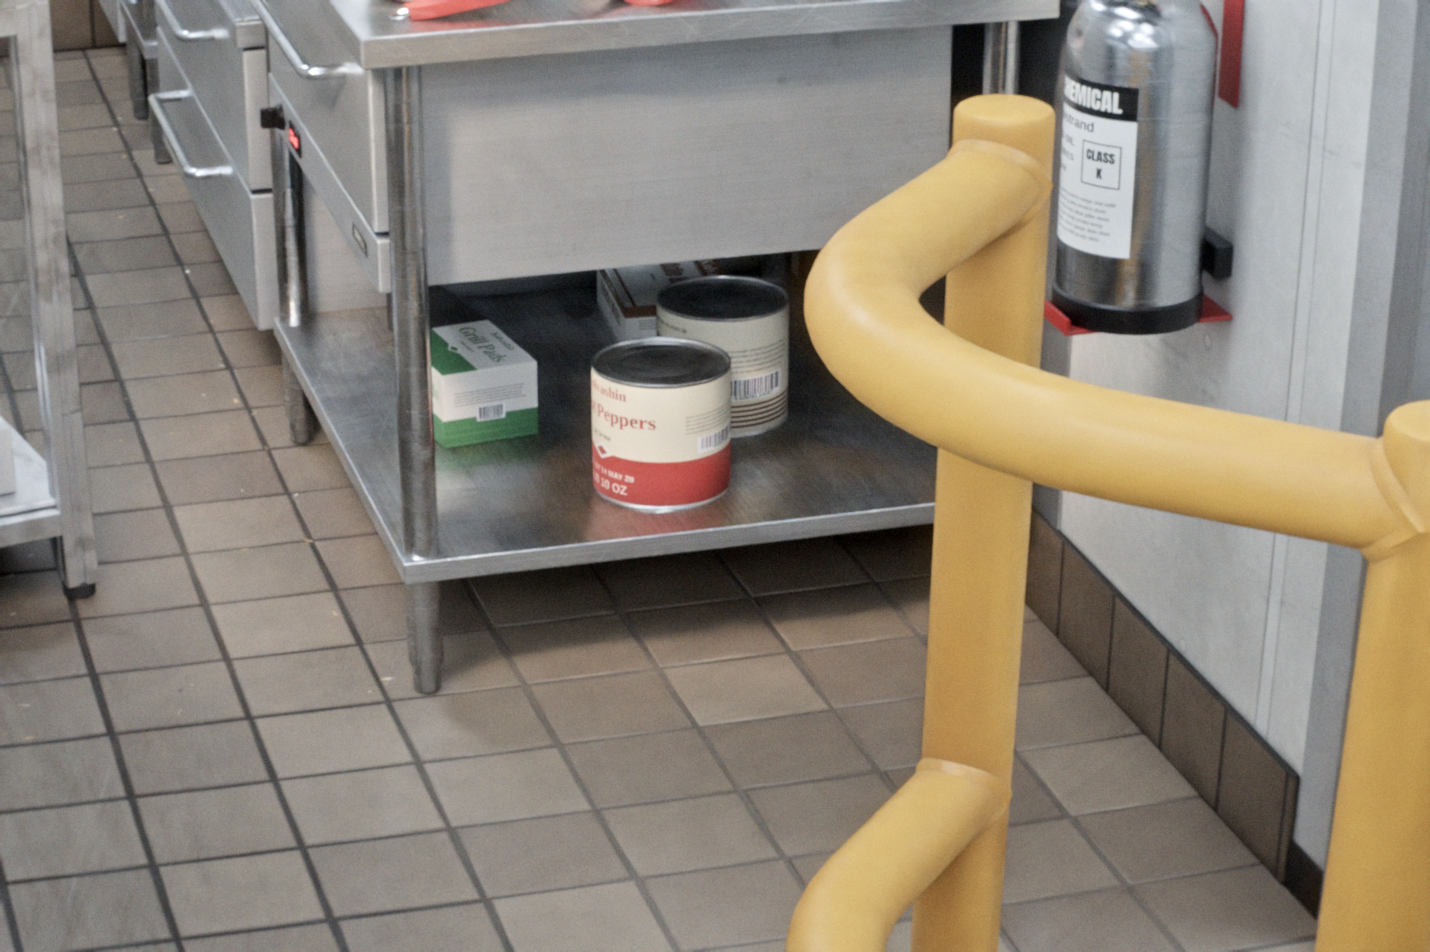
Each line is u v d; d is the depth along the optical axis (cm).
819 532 384.1
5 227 532.8
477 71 352.9
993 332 269.0
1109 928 333.1
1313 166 312.7
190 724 373.7
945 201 251.1
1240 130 327.2
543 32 343.9
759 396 403.3
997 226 257.1
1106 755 367.6
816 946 261.9
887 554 417.0
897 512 385.8
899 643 393.6
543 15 346.5
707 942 330.8
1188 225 326.1
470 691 382.0
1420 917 216.9
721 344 398.5
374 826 352.2
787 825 353.0
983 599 280.7
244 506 429.8
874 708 378.1
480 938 331.3
